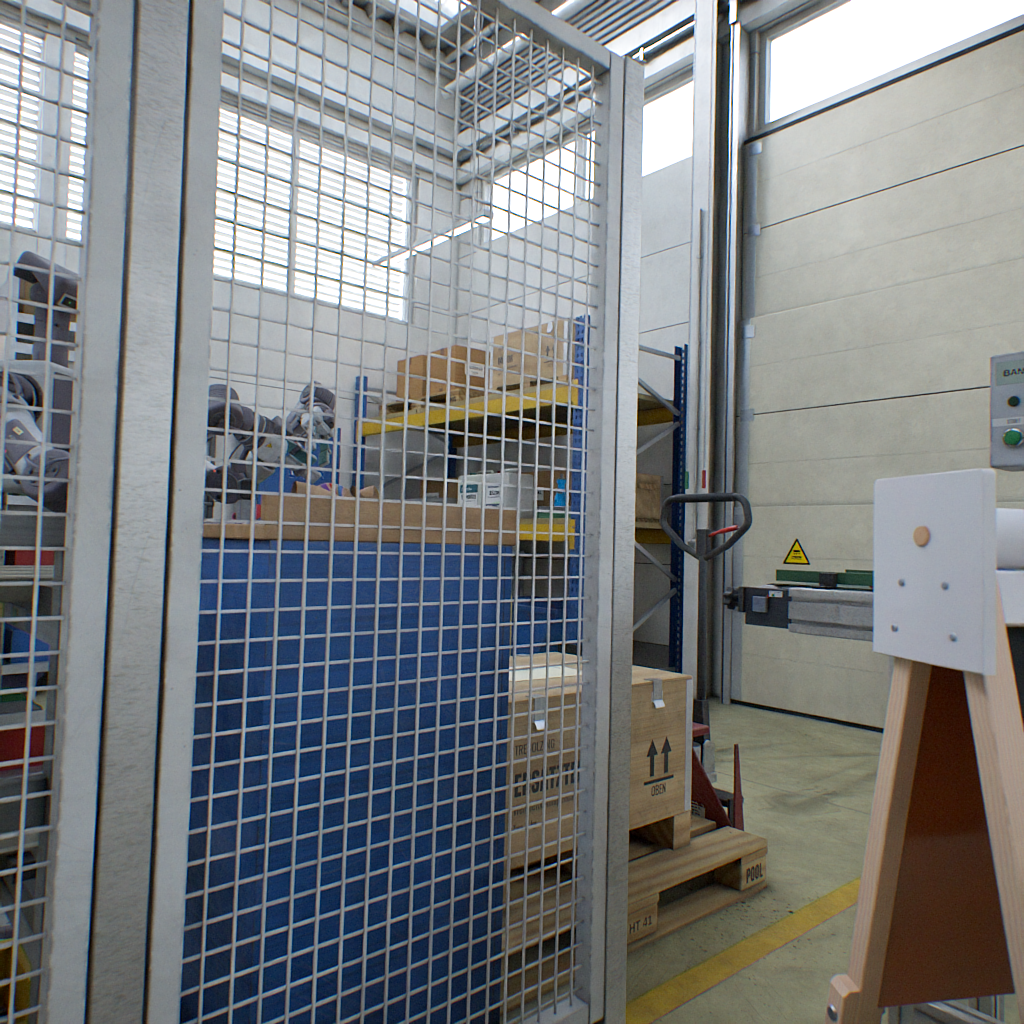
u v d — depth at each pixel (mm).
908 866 878
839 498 4858
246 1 6701
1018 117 4278
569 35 1475
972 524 741
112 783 946
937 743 858
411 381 7018
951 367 4416
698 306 5553
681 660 5687
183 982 1406
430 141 7782
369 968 1339
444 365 6652
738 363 5441
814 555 4908
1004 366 1259
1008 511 808
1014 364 1249
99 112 948
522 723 1960
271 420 1469
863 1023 903
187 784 1002
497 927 1523
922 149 4643
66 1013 912
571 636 5084
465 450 1320
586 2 6370
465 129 8119
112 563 952
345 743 1171
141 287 975
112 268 954
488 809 1513
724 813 2586
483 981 1499
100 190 947
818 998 1852
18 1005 1303
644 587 6099
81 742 925
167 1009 983
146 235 980
